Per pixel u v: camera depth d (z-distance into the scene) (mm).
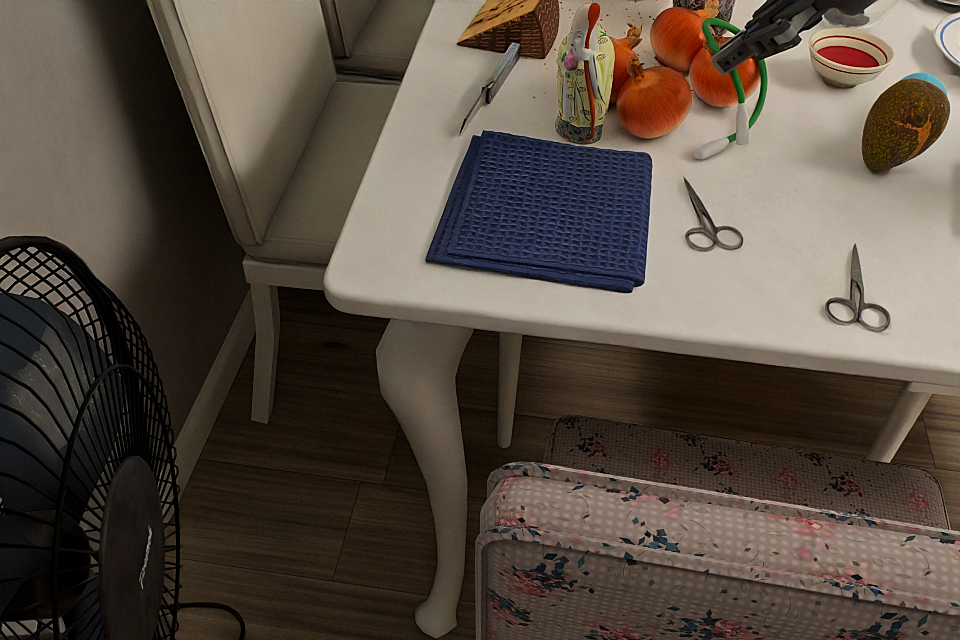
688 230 854
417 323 894
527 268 804
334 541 1477
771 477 1022
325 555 1458
